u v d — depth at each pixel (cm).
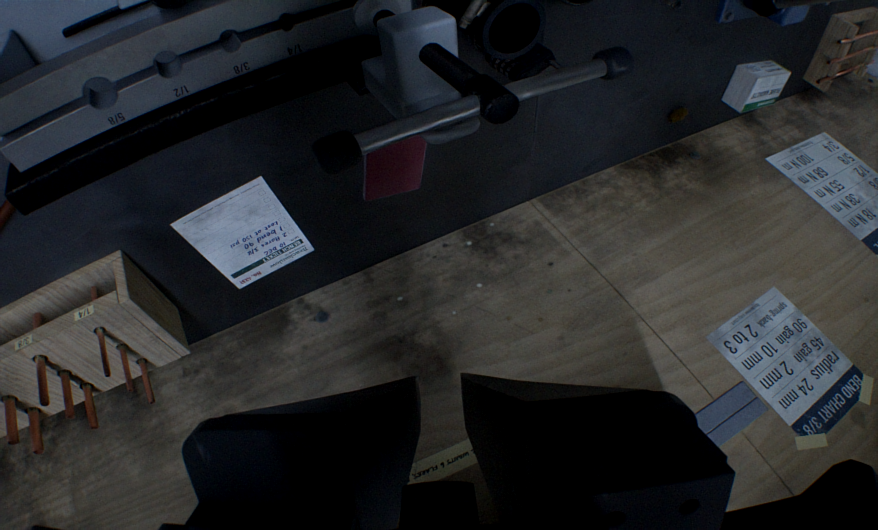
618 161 77.9
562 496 6.8
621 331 60.4
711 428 35.5
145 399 58.8
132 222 44.8
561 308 63.0
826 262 63.9
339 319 64.3
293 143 47.4
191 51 25.0
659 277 64.7
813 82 83.7
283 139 46.4
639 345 59.1
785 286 62.1
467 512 5.8
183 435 55.8
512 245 69.5
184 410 57.8
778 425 51.0
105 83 32.3
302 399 58.0
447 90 24.6
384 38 21.8
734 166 76.5
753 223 69.1
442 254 69.3
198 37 23.4
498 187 68.7
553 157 69.0
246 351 62.3
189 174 44.1
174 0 20.8
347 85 44.9
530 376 57.9
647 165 77.4
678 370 56.6
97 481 52.2
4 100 20.1
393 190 58.2
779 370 55.0
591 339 60.1
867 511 6.8
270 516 7.9
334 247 62.7
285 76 26.7
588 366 58.1
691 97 72.8
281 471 8.0
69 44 28.5
